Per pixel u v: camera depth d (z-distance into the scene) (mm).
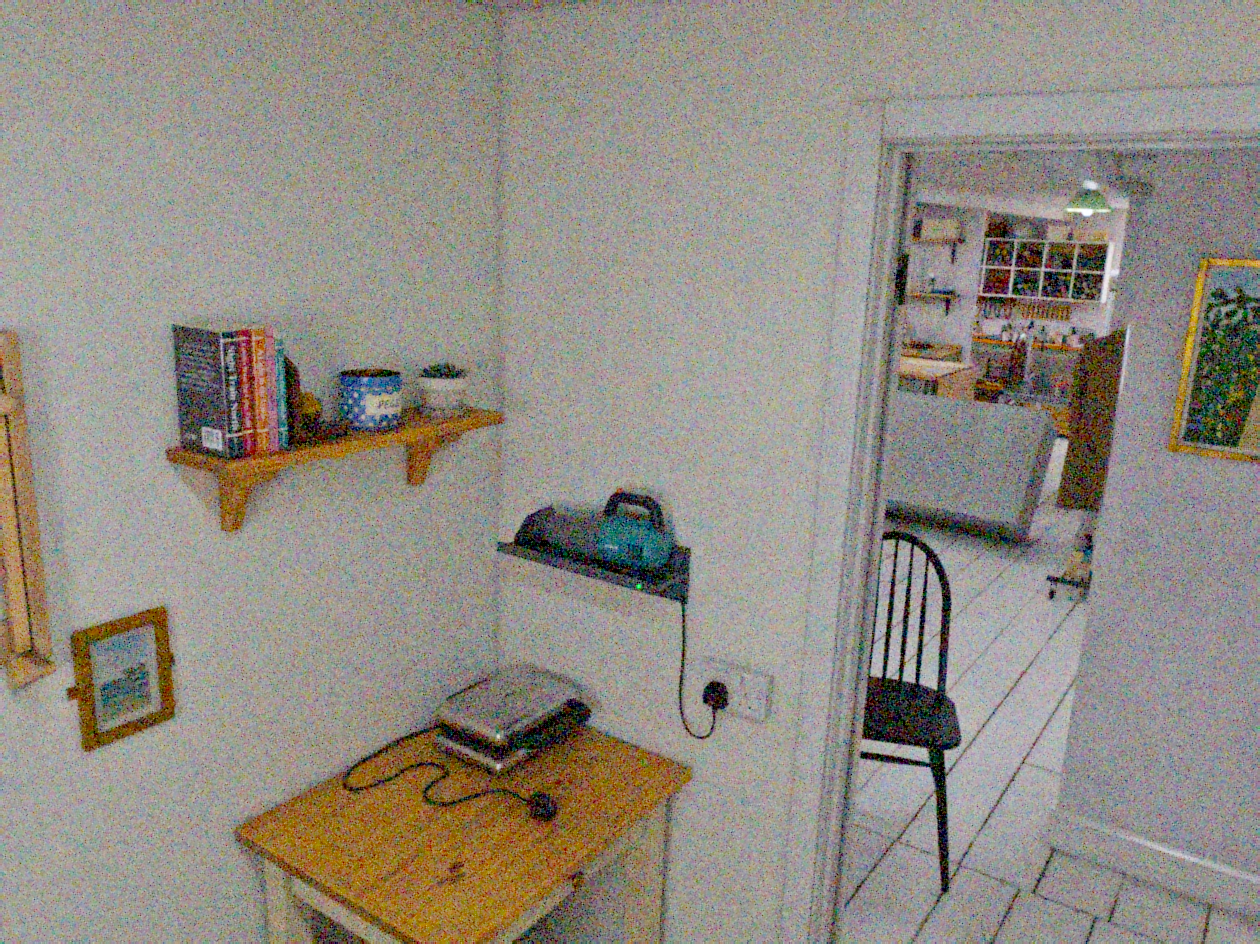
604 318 2020
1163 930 2742
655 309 1945
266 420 1563
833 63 1658
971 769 3541
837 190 1693
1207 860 2854
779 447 1842
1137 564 2832
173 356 1575
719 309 1864
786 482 1846
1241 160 2525
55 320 1420
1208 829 2847
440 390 1909
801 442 1814
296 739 1909
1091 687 2965
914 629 4792
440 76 1929
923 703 3063
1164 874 2921
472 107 2011
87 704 1537
